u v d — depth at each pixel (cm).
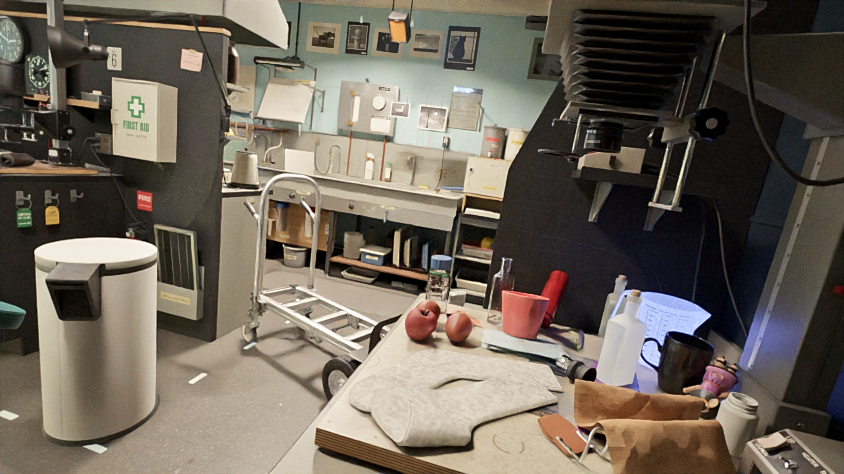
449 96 388.6
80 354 135.6
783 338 62.8
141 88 195.9
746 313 95.0
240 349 222.1
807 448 50.2
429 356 75.5
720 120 53.7
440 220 335.6
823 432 59.5
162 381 184.5
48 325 133.2
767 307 67.7
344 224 436.8
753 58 57.5
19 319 90.8
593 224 108.5
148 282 148.0
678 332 79.6
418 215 339.5
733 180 99.0
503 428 58.9
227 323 235.6
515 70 370.7
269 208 388.5
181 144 208.3
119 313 139.4
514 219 113.3
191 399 175.0
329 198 356.6
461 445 53.2
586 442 57.2
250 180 237.8
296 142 433.7
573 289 112.5
